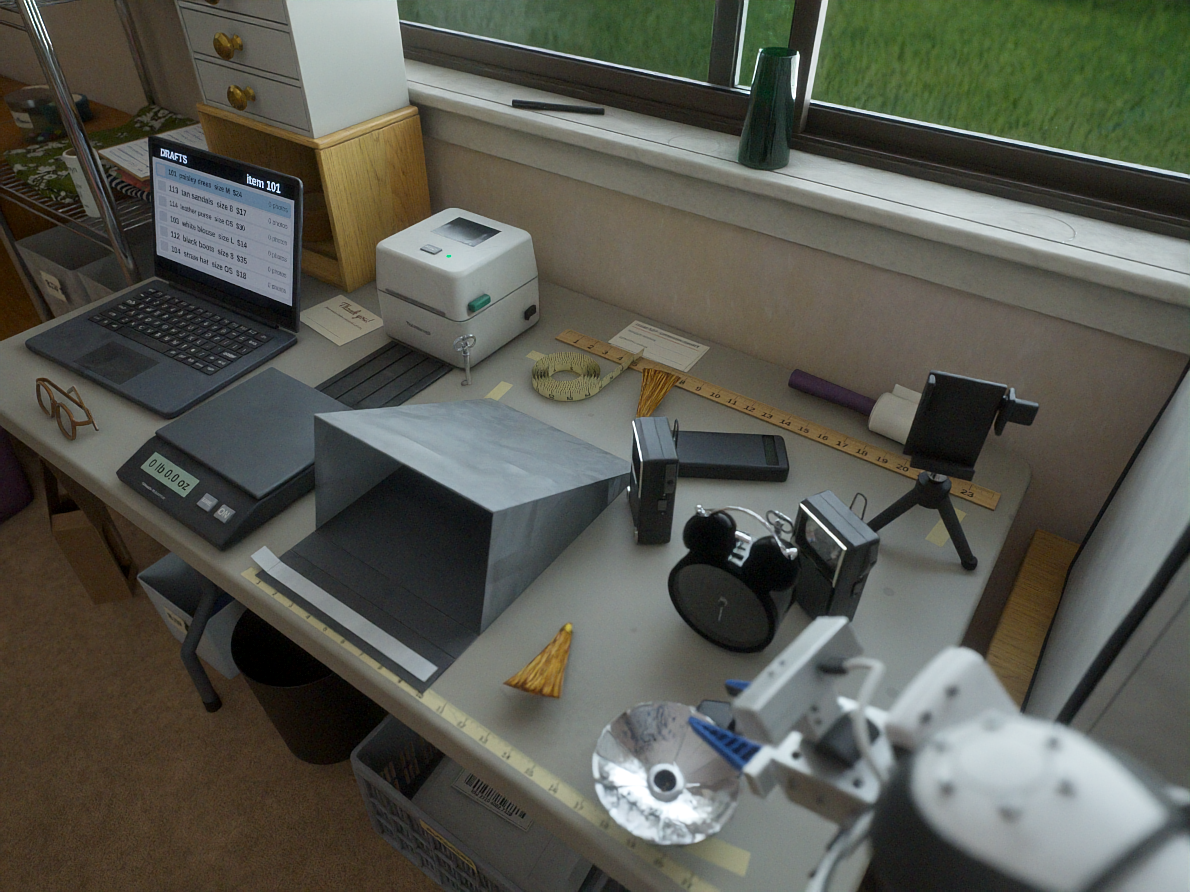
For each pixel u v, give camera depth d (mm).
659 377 1078
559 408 1071
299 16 1066
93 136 1627
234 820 1389
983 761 281
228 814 1397
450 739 711
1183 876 235
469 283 1062
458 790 1336
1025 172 972
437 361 1146
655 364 1145
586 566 859
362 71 1179
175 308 1232
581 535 894
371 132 1216
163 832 1373
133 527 1918
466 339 1065
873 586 841
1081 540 1041
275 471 910
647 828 607
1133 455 876
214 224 1197
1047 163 953
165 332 1183
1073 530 1040
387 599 821
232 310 1225
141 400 1057
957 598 830
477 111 1212
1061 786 263
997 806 265
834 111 1066
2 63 2112
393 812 1254
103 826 1380
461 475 780
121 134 1610
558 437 994
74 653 1646
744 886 615
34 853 1346
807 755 486
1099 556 814
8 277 1713
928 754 297
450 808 1313
